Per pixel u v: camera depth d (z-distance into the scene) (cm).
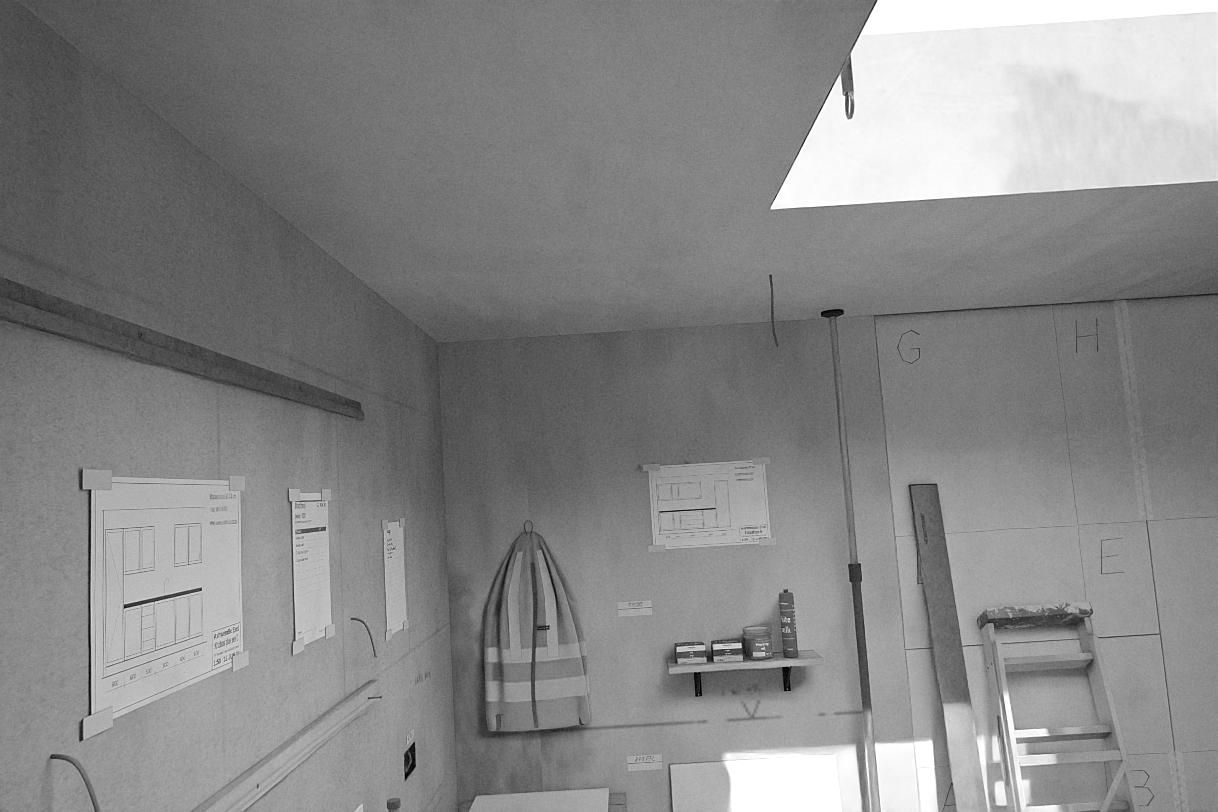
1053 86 194.9
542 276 239.1
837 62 127.2
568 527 319.7
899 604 315.5
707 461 321.5
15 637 93.3
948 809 308.3
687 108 139.4
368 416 230.1
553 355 326.0
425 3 105.8
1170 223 225.1
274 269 171.9
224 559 142.2
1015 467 319.9
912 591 315.9
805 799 305.7
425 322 289.5
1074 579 315.7
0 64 96.6
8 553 93.1
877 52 196.2
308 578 179.0
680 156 159.3
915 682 312.8
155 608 120.6
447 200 174.7
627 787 310.4
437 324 293.9
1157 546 316.5
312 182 160.8
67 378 104.9
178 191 135.2
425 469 293.0
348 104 130.8
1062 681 312.2
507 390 325.0
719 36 117.8
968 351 324.3
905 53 196.1
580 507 320.4
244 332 156.1
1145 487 318.6
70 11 102.9
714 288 266.4
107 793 107.6
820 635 314.8
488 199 175.6
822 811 304.6
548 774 311.1
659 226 200.6
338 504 201.5
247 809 145.4
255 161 149.6
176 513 127.8
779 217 199.5
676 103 137.4
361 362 226.9
